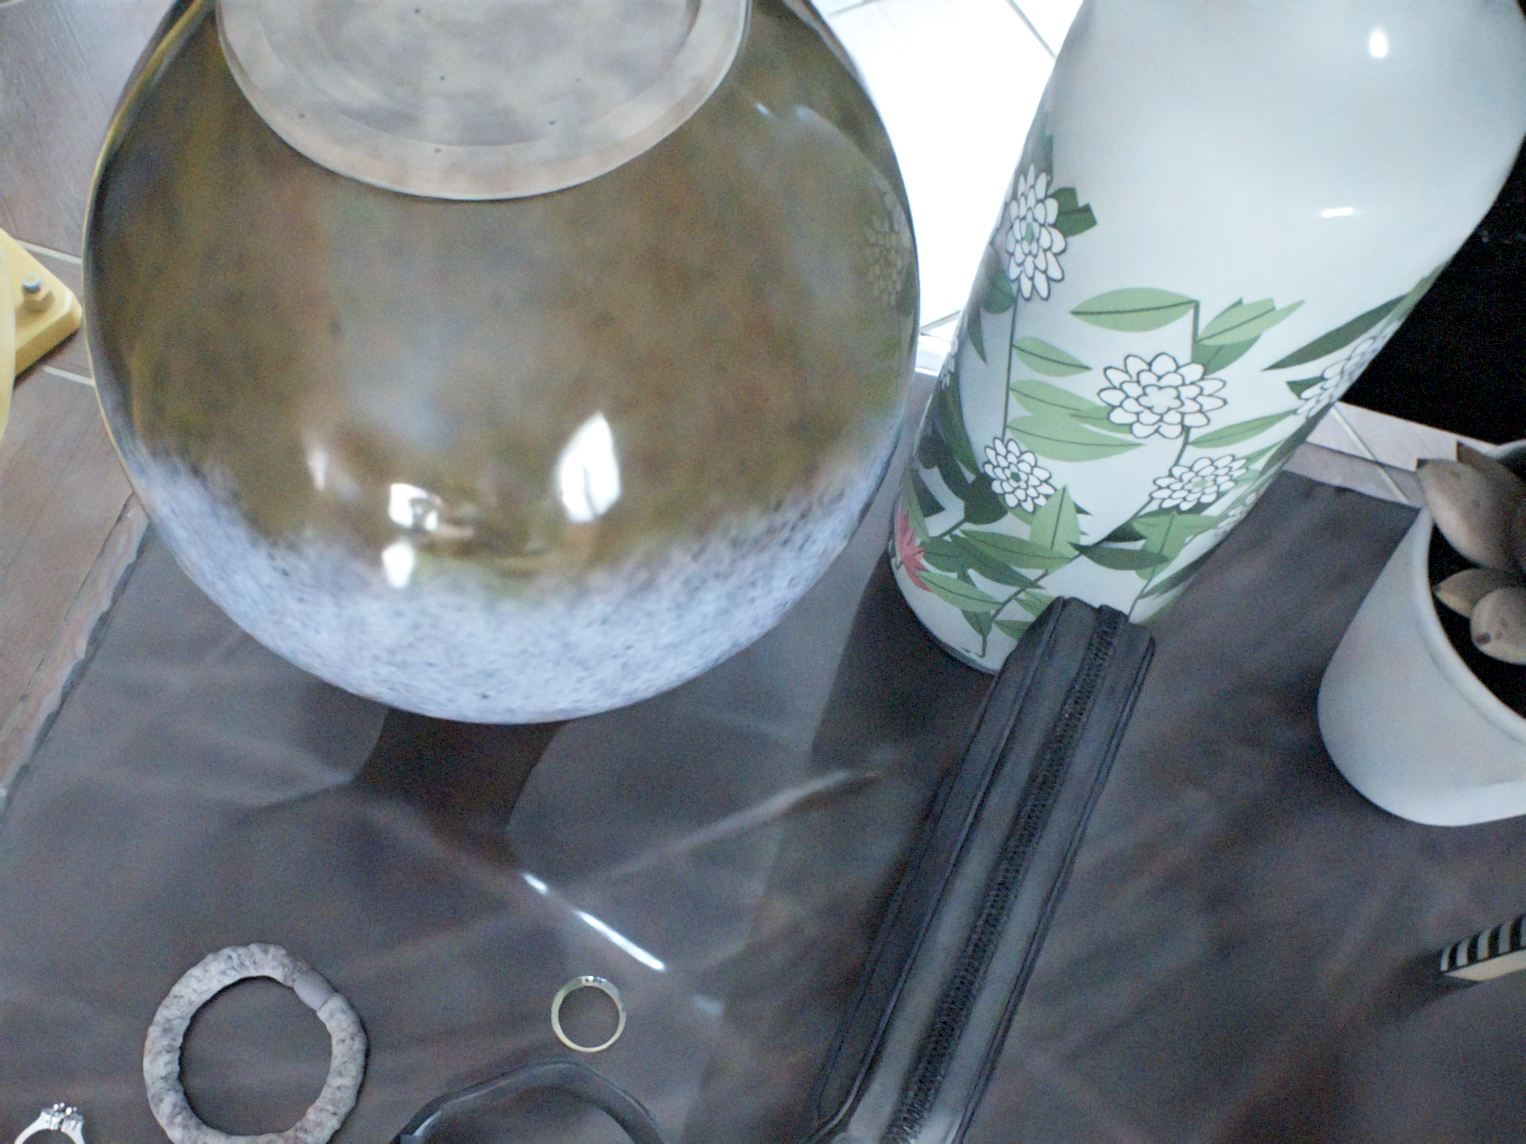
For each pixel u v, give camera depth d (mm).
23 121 1481
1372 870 384
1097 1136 358
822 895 381
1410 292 254
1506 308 622
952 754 396
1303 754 396
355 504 240
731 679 403
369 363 227
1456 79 228
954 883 279
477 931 376
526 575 247
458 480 235
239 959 364
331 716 398
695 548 252
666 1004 370
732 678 404
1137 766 395
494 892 380
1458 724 330
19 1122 358
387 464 234
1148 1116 360
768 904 380
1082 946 376
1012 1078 364
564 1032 367
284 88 217
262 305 229
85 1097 360
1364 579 416
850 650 407
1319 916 380
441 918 378
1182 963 375
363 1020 368
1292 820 389
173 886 380
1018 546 340
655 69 223
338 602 257
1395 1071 365
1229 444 288
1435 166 231
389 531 242
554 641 260
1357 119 227
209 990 364
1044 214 269
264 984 371
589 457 234
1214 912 380
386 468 235
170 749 394
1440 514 320
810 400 249
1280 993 372
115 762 392
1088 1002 371
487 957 374
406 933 376
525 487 236
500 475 234
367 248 218
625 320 225
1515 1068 365
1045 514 324
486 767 393
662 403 233
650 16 227
